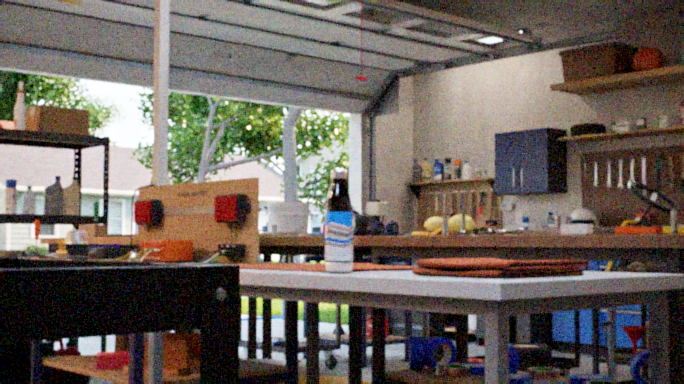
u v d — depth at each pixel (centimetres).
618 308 687.7
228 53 719.9
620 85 716.0
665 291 226.4
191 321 69.1
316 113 2939.2
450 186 868.3
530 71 805.4
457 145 866.1
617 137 725.5
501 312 182.9
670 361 234.1
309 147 2874.6
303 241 342.5
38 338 61.1
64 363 340.1
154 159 402.2
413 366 324.6
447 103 877.7
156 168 400.6
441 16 635.4
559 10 711.2
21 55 630.5
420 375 312.1
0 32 608.7
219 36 693.2
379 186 875.9
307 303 327.2
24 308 60.5
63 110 524.3
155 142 402.1
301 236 343.8
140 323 66.2
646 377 492.0
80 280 63.2
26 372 101.5
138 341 291.8
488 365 183.4
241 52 725.7
